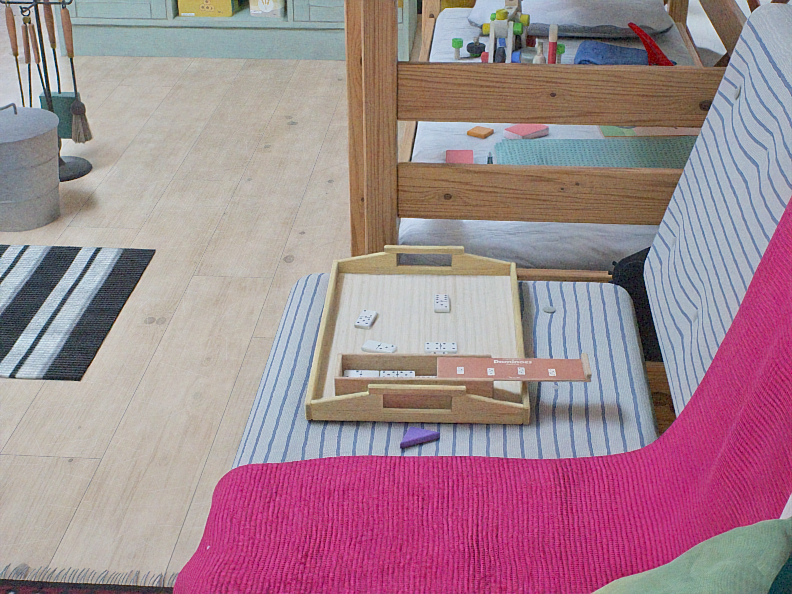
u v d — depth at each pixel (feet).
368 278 6.415
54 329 8.417
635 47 10.465
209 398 7.649
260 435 5.212
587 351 5.798
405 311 6.091
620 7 10.549
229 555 4.468
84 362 8.006
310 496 4.782
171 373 7.917
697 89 6.410
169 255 9.470
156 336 8.347
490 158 7.651
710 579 2.647
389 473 4.904
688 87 6.409
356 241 7.142
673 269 5.754
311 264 9.317
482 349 5.755
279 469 4.933
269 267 9.275
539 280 7.021
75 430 7.342
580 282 6.480
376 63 6.423
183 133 11.877
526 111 6.545
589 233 7.168
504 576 4.360
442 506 4.722
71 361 8.018
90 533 6.481
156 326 8.471
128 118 12.269
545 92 6.485
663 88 6.422
